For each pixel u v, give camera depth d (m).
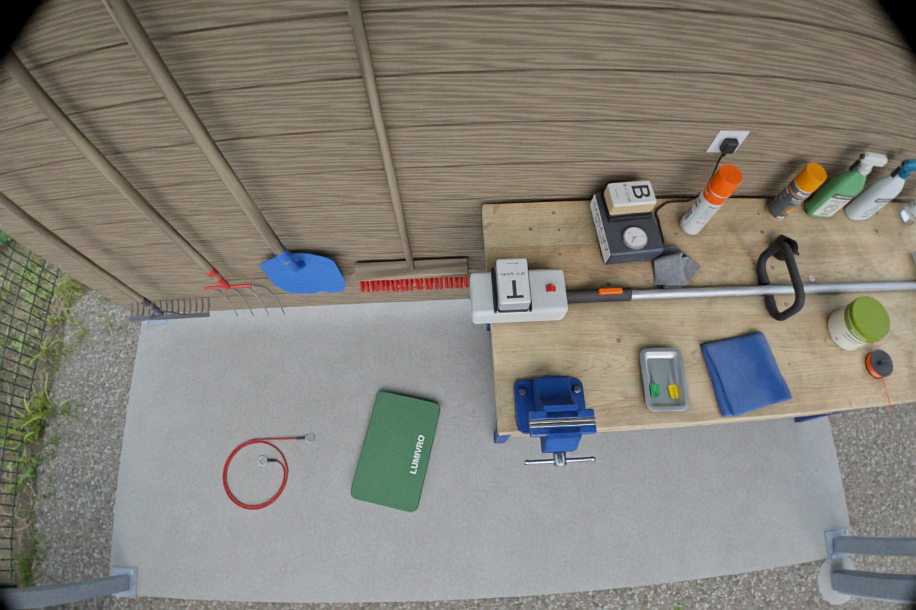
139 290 1.767
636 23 0.813
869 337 1.069
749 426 1.936
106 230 1.353
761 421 1.942
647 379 1.125
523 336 1.186
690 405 1.122
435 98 0.978
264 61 0.856
